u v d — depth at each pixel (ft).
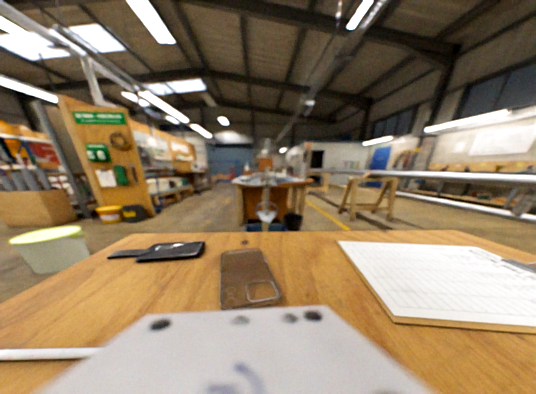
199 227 7.379
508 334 0.585
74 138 7.179
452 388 0.440
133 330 0.180
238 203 7.210
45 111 6.688
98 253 1.113
